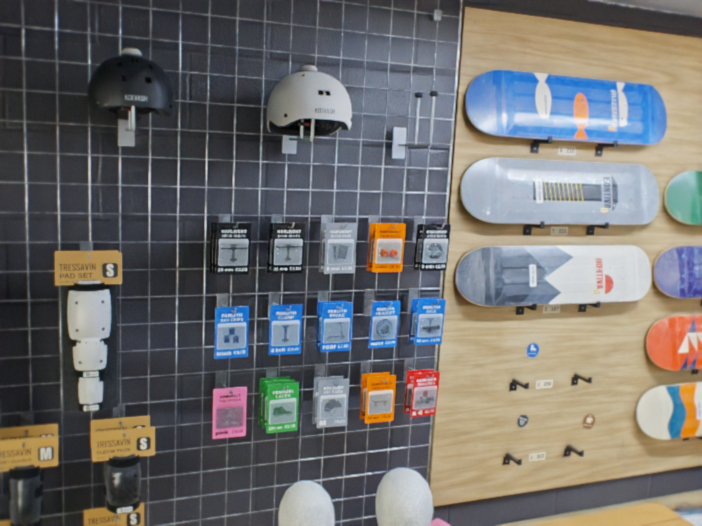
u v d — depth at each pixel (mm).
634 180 2474
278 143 2064
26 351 1909
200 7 1924
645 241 2598
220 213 2037
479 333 2403
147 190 1953
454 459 2452
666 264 2620
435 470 2431
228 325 1931
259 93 2020
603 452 2696
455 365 2389
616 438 2708
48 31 1801
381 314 2097
